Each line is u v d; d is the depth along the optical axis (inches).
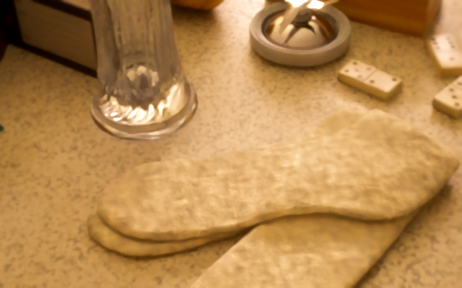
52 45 23.96
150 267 17.71
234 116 21.97
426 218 18.63
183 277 17.45
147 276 17.50
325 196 18.12
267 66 23.86
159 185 19.19
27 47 24.76
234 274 16.89
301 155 19.56
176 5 26.96
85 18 22.16
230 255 17.32
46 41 24.03
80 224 18.85
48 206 19.37
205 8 25.82
